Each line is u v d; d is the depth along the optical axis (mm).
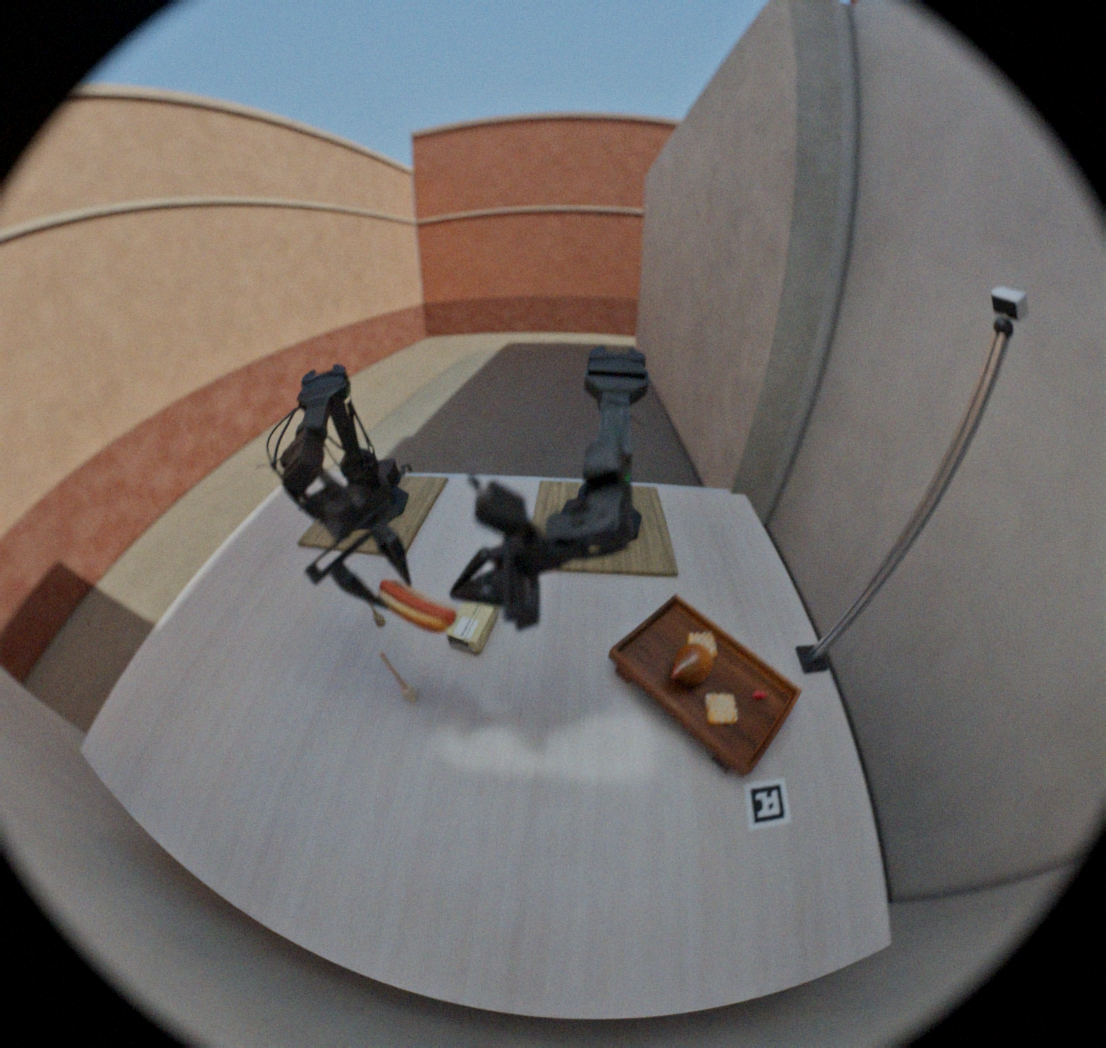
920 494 838
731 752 398
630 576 758
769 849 310
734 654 550
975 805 323
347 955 193
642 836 360
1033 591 358
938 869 316
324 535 846
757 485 1892
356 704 513
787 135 778
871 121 494
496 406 3706
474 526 897
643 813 387
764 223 1218
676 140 2207
